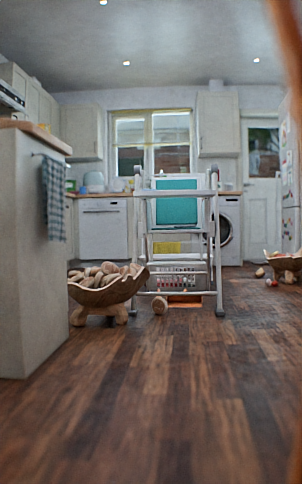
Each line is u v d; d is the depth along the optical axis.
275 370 1.412
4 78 3.625
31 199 1.461
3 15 3.183
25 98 3.619
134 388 1.292
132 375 1.410
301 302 2.617
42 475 0.796
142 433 0.993
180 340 1.841
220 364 1.504
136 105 5.411
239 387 1.276
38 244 1.533
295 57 0.432
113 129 5.584
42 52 4.062
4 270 1.338
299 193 3.898
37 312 1.506
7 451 0.885
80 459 0.867
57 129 5.071
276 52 4.147
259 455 0.867
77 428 1.017
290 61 0.435
